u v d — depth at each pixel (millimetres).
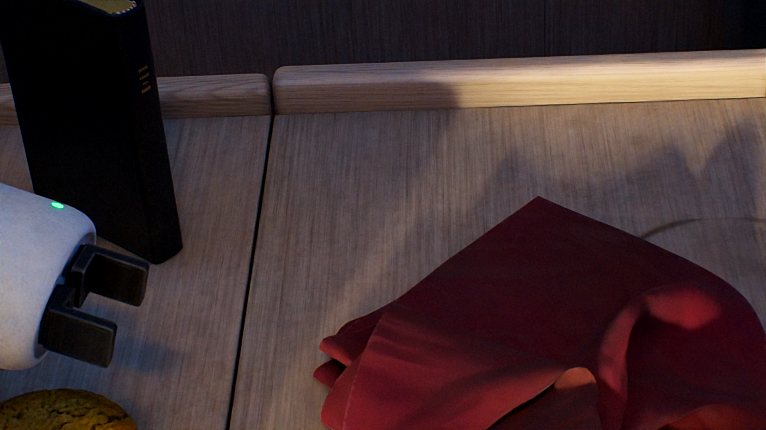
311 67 906
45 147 814
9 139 904
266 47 1448
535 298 760
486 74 894
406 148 874
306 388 719
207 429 701
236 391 720
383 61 1453
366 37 1440
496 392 668
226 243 812
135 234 797
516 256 788
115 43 727
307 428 698
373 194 840
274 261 797
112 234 812
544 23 1429
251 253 806
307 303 769
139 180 771
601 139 870
